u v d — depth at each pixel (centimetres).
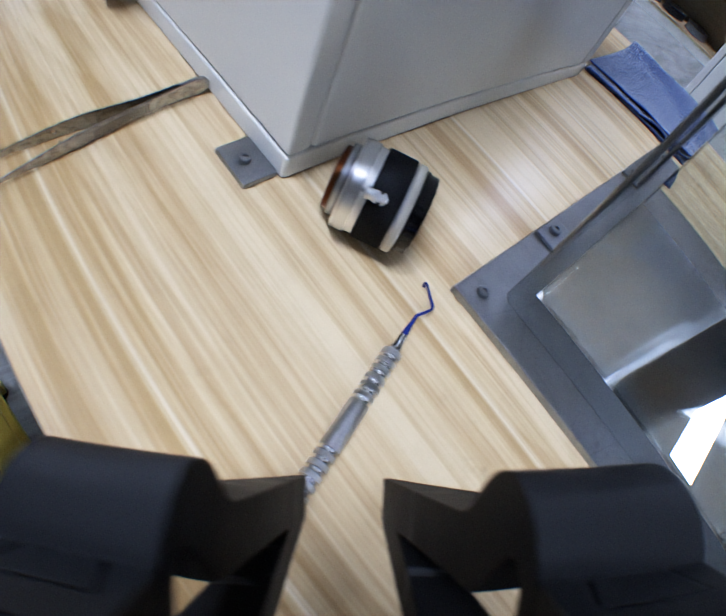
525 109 37.6
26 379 18.5
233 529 6.1
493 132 34.7
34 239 21.3
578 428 24.6
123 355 20.3
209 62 27.1
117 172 24.2
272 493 8.2
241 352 21.9
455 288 26.4
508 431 24.0
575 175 35.5
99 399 19.2
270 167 26.7
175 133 26.4
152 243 23.0
